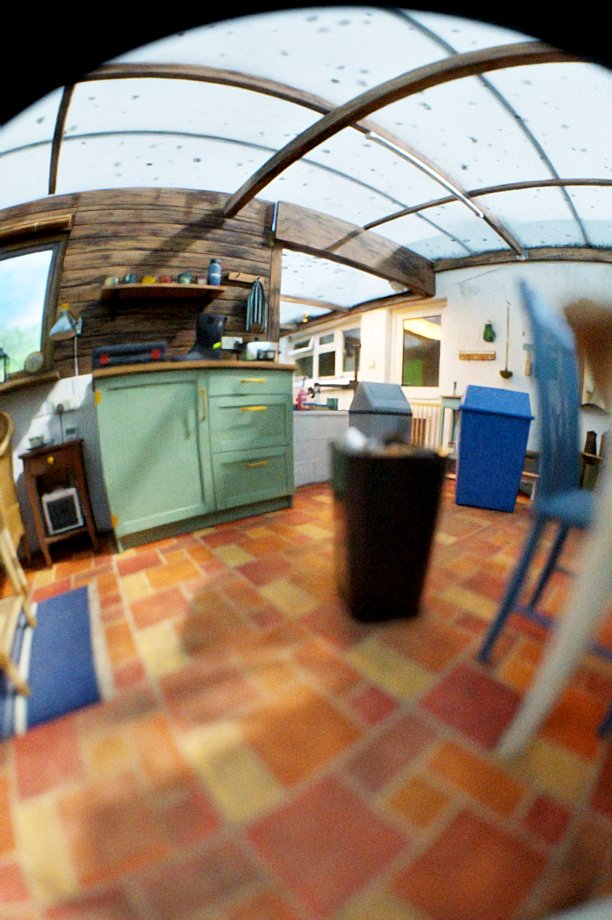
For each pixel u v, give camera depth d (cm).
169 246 111.2
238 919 24.2
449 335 282.0
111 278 94.4
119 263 97.9
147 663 73.2
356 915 26.8
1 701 46.6
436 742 57.5
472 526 178.5
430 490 77.4
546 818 38.2
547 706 44.2
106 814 34.7
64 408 117.7
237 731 58.4
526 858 32.1
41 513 127.8
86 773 40.8
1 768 31.6
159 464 133.8
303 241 160.6
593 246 127.7
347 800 46.2
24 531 102.4
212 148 58.2
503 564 133.6
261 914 25.7
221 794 44.8
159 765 47.6
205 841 35.9
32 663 62.2
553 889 25.1
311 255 181.7
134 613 92.6
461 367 288.0
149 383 114.8
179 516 149.8
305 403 231.6
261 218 134.6
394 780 49.9
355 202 140.5
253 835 38.5
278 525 171.0
